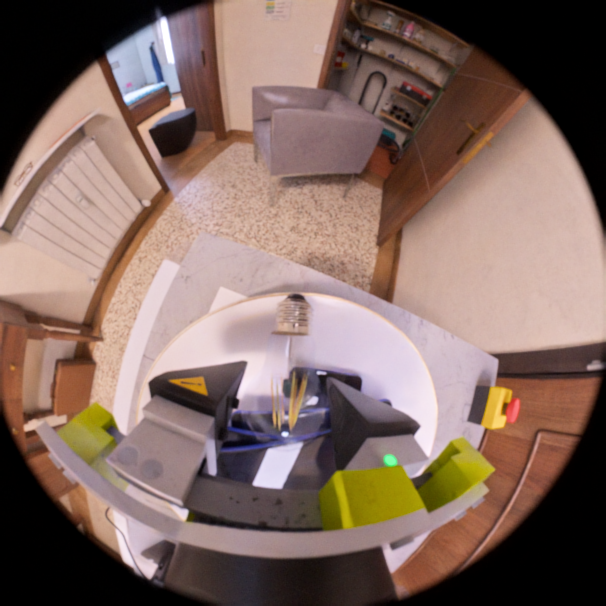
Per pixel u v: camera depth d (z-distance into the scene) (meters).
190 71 0.614
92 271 0.676
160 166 1.206
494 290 0.370
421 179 0.740
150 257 0.995
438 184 0.584
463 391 0.187
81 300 0.685
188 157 1.266
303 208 1.240
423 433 0.121
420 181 0.749
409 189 0.877
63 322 0.519
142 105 1.187
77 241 0.537
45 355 0.388
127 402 0.131
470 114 0.276
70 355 0.614
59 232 0.357
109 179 0.527
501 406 0.134
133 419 0.125
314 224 1.215
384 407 0.067
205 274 0.177
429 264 0.797
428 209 0.910
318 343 0.154
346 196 1.310
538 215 0.186
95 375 0.727
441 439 0.165
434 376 0.186
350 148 0.803
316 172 0.973
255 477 0.090
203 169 1.237
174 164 1.226
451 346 0.200
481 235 0.458
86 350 0.748
